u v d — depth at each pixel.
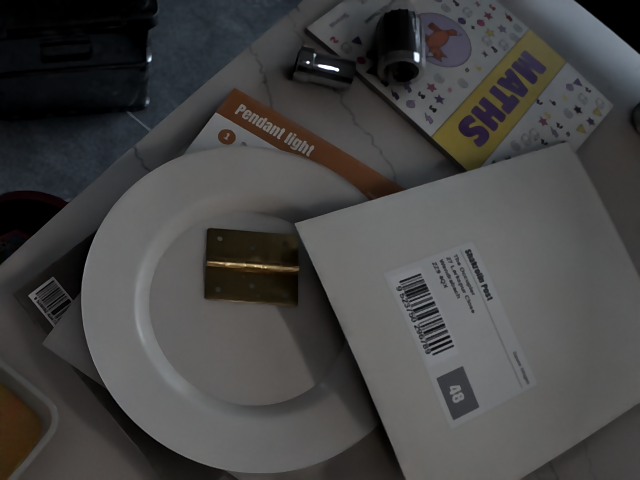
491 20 0.641
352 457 0.520
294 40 0.640
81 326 0.537
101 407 0.536
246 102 0.597
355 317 0.488
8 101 1.607
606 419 0.501
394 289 0.497
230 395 0.510
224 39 1.747
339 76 0.598
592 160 0.598
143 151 0.604
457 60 0.625
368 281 0.496
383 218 0.516
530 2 0.659
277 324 0.526
